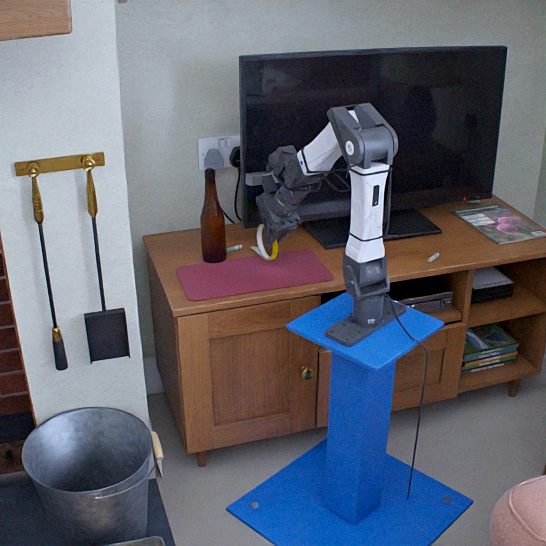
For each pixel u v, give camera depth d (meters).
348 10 1.923
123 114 1.868
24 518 1.751
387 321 1.558
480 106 1.945
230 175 2.032
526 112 2.231
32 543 1.679
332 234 1.975
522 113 2.228
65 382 1.695
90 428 1.737
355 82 1.809
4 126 1.403
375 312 1.522
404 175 1.967
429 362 1.968
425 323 1.564
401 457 1.982
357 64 1.789
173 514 1.797
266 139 1.806
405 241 1.965
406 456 1.985
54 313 1.584
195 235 2.001
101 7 1.361
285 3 1.865
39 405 1.700
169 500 1.841
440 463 1.956
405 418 2.132
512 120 2.228
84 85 1.418
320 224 2.033
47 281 1.547
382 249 1.495
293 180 1.627
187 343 1.703
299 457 1.970
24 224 1.503
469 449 2.003
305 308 1.759
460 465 1.946
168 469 1.944
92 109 1.444
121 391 1.751
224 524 1.769
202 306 1.670
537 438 2.033
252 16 1.855
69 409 1.730
